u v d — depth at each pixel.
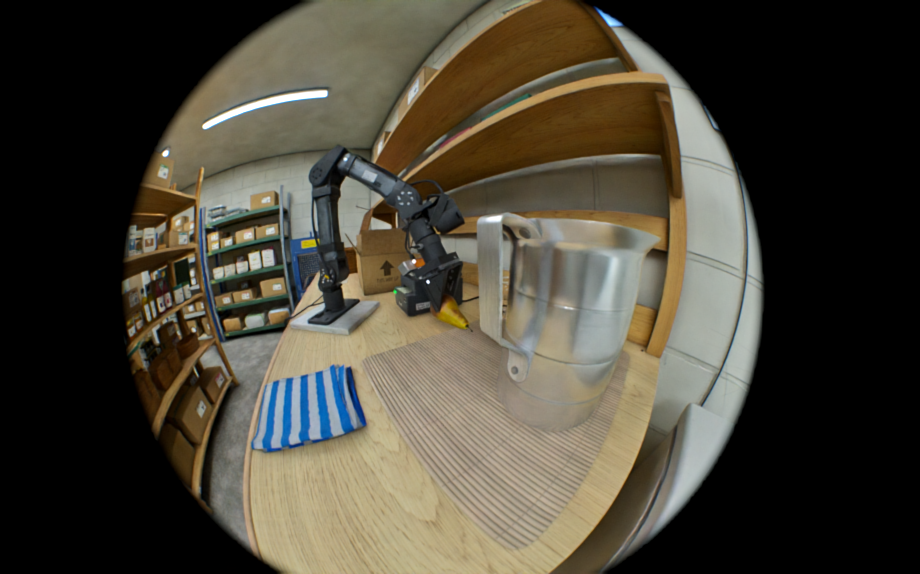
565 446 0.143
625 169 0.269
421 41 0.591
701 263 0.145
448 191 0.956
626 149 0.218
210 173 1.106
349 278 1.046
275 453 0.116
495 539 0.063
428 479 0.131
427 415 0.212
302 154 2.063
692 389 0.143
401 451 0.162
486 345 0.370
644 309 0.278
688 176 0.116
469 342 0.383
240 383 1.069
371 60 0.730
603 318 0.123
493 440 0.172
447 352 0.351
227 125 0.581
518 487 0.112
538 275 0.153
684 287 0.197
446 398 0.241
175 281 0.528
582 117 0.187
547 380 0.159
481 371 0.294
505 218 0.132
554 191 0.473
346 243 2.856
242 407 0.837
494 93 0.460
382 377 0.281
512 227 0.153
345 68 0.742
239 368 1.254
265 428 0.137
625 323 0.124
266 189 1.926
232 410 0.754
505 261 0.708
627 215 0.280
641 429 0.117
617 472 0.085
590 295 0.124
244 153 1.293
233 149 1.043
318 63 0.556
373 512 0.090
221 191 1.424
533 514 0.080
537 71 0.288
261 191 1.886
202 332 1.433
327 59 0.553
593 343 0.130
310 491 0.091
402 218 0.401
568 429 0.164
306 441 0.144
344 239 2.823
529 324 0.169
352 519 0.077
